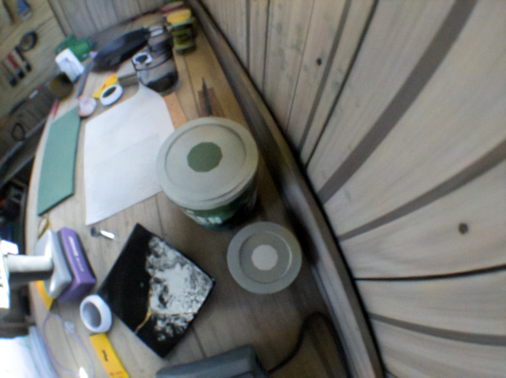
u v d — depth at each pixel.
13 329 0.493
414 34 0.051
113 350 0.200
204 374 0.170
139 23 0.599
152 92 0.357
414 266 0.100
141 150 0.329
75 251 0.230
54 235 0.203
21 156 0.779
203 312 0.244
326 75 0.127
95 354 0.192
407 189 0.095
